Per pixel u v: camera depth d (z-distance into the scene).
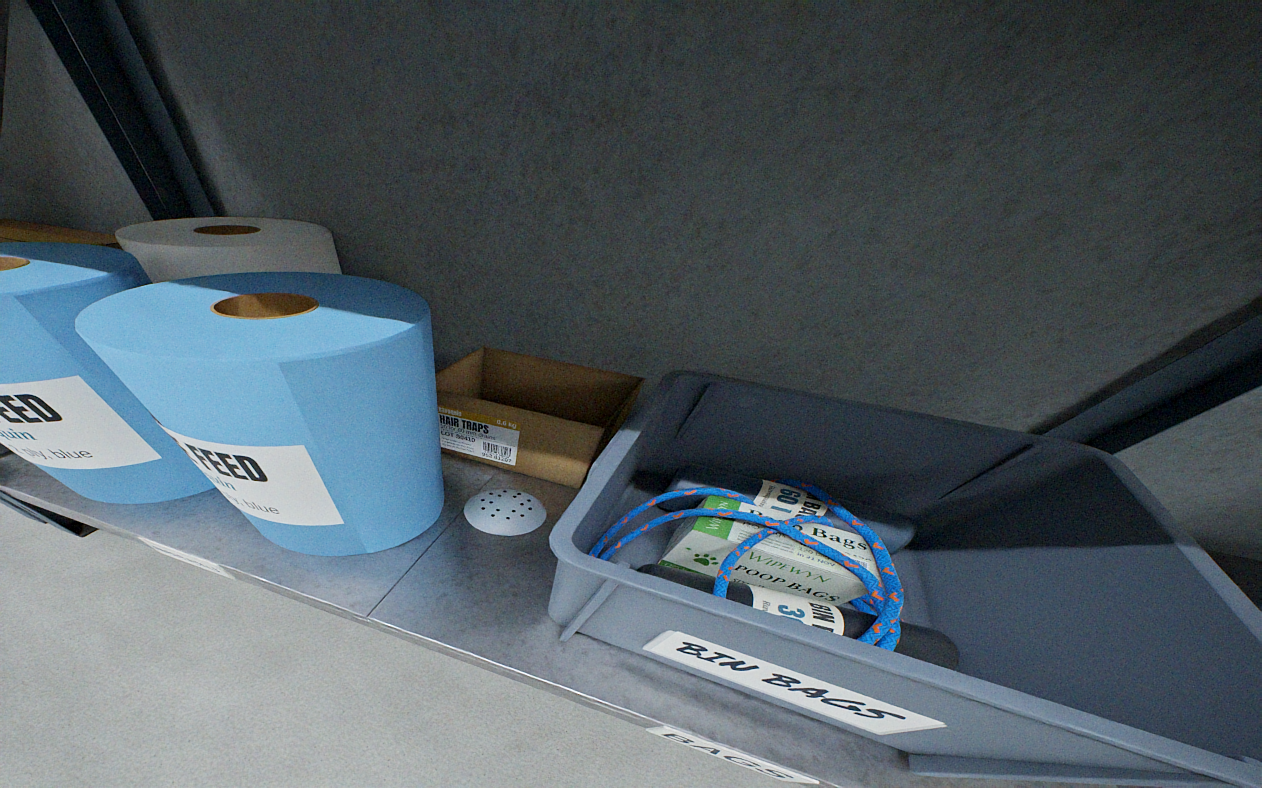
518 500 0.373
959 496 0.322
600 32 0.260
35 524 0.501
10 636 0.394
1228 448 0.323
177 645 0.393
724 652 0.212
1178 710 0.172
